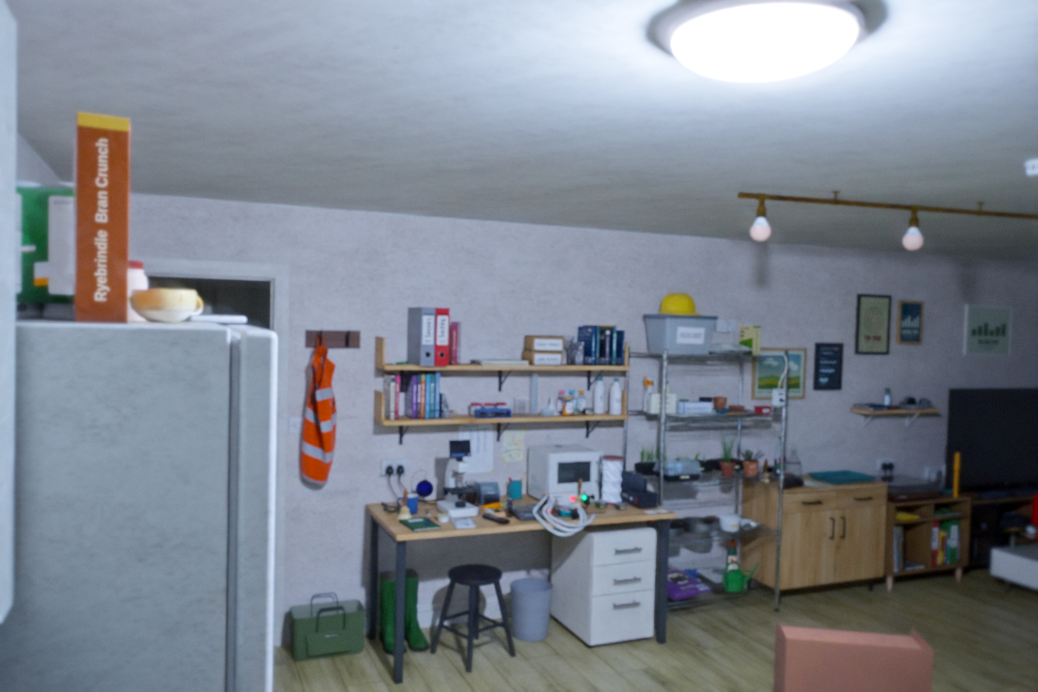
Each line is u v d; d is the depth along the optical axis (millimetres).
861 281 5905
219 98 2194
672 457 5338
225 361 1121
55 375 1042
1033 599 5491
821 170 2970
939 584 5762
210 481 1120
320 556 4474
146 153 2990
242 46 1761
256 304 5691
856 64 1771
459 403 4749
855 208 3881
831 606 5246
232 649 1152
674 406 5031
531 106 2190
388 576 4544
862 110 2142
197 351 1106
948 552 5794
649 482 5278
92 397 1059
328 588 4499
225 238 4214
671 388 5312
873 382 5992
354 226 4469
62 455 1049
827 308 5793
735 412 5303
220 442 1123
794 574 5240
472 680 4032
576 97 2091
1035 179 3033
